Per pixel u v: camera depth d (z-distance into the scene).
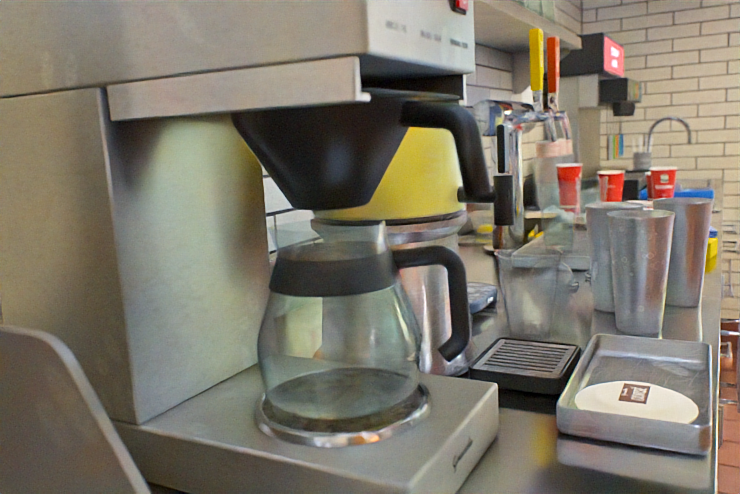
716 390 0.731
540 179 2.445
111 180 0.550
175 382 0.622
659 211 0.958
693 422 0.648
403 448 0.517
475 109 1.461
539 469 0.582
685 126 3.169
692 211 1.022
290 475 0.510
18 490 0.479
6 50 0.579
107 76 0.528
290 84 0.449
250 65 0.462
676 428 0.592
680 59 3.299
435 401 0.604
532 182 2.616
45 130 0.574
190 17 0.479
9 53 0.578
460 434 0.550
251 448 0.531
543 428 0.660
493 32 1.822
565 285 1.247
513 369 0.770
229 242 0.684
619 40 3.413
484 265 1.472
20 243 0.617
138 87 0.514
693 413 0.639
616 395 0.666
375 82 0.637
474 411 0.582
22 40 0.567
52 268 0.602
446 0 0.531
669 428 0.595
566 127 1.590
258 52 0.456
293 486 0.511
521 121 1.476
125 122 0.561
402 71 0.541
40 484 0.465
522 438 0.641
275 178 0.544
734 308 3.380
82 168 0.560
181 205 0.621
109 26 0.517
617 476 0.564
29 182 0.596
